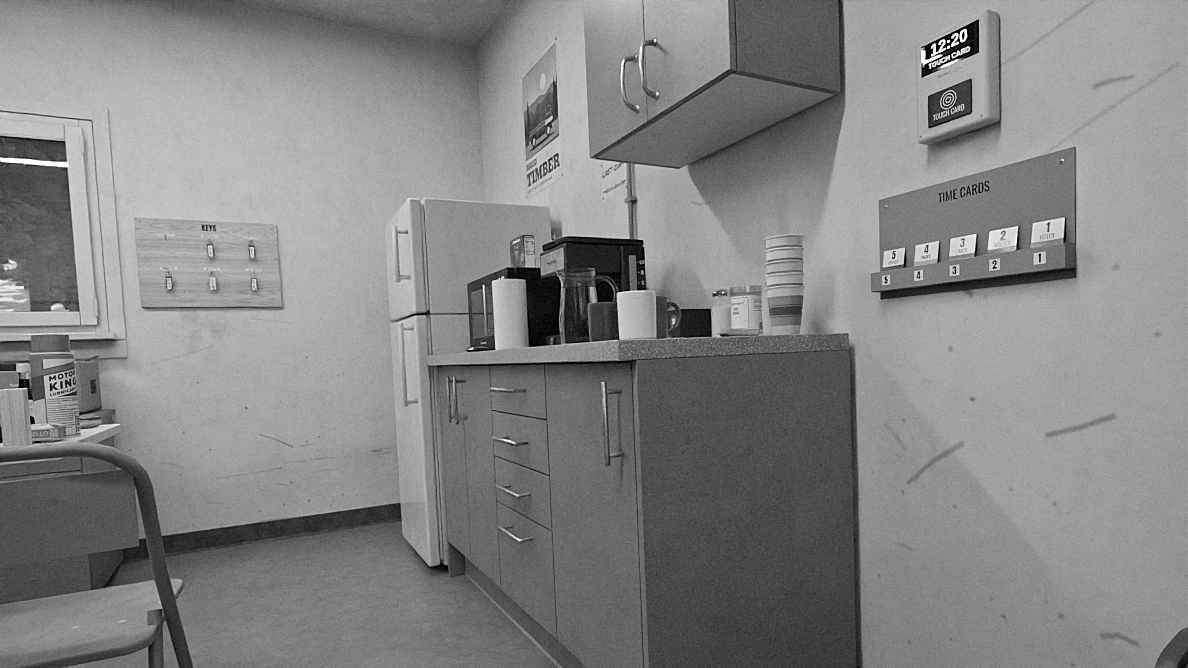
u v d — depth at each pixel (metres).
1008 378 1.237
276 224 3.372
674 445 1.308
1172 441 1.020
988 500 1.286
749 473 1.401
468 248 2.759
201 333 3.242
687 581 1.332
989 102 1.201
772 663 1.446
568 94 2.817
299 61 3.414
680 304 2.174
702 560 1.348
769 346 1.417
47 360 1.537
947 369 1.346
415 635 2.143
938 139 1.306
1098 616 1.127
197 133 3.211
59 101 2.960
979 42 1.205
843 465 1.534
